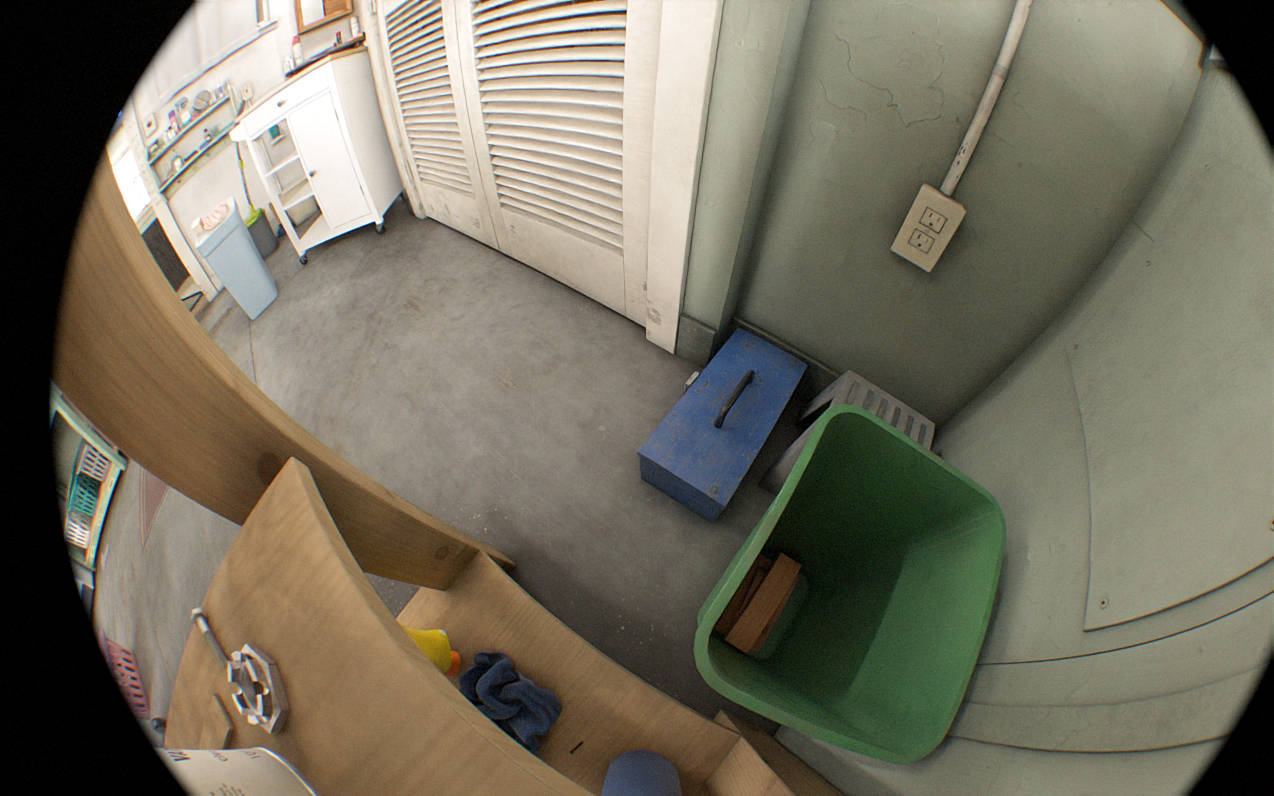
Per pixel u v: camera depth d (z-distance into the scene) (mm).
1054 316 358
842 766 259
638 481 692
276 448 132
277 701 51
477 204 914
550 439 719
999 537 253
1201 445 70
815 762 303
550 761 289
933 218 378
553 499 652
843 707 272
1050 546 220
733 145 441
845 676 324
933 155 341
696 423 631
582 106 525
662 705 356
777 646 533
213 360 78
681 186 521
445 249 1062
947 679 195
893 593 364
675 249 630
